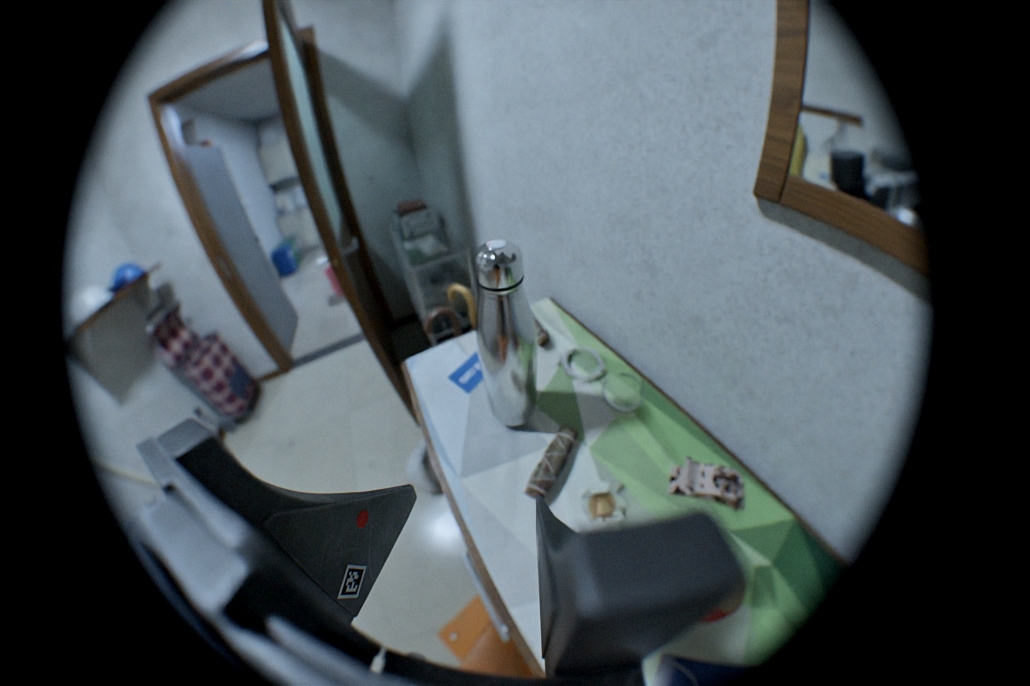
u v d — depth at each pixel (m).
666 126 0.221
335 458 1.096
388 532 0.087
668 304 0.308
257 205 2.797
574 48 0.270
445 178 1.029
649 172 0.267
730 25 0.108
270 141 2.966
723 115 0.160
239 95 1.664
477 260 0.205
